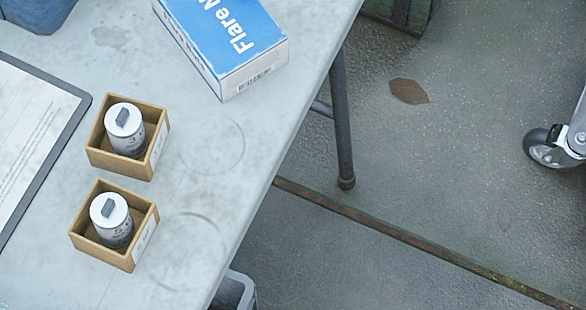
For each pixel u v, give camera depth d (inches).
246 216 50.88
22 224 50.64
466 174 82.95
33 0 50.89
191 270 49.95
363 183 82.73
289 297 79.90
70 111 52.21
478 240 81.31
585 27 86.87
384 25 86.89
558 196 82.39
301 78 52.96
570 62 85.90
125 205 48.25
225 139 51.97
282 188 82.62
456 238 81.36
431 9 84.19
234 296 74.21
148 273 49.91
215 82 51.37
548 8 87.40
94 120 52.29
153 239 50.42
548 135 79.67
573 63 85.87
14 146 51.65
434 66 85.77
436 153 83.48
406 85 85.05
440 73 85.58
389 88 85.18
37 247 50.29
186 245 50.33
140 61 53.26
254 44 51.11
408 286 80.15
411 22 84.49
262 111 52.42
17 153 51.54
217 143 51.91
